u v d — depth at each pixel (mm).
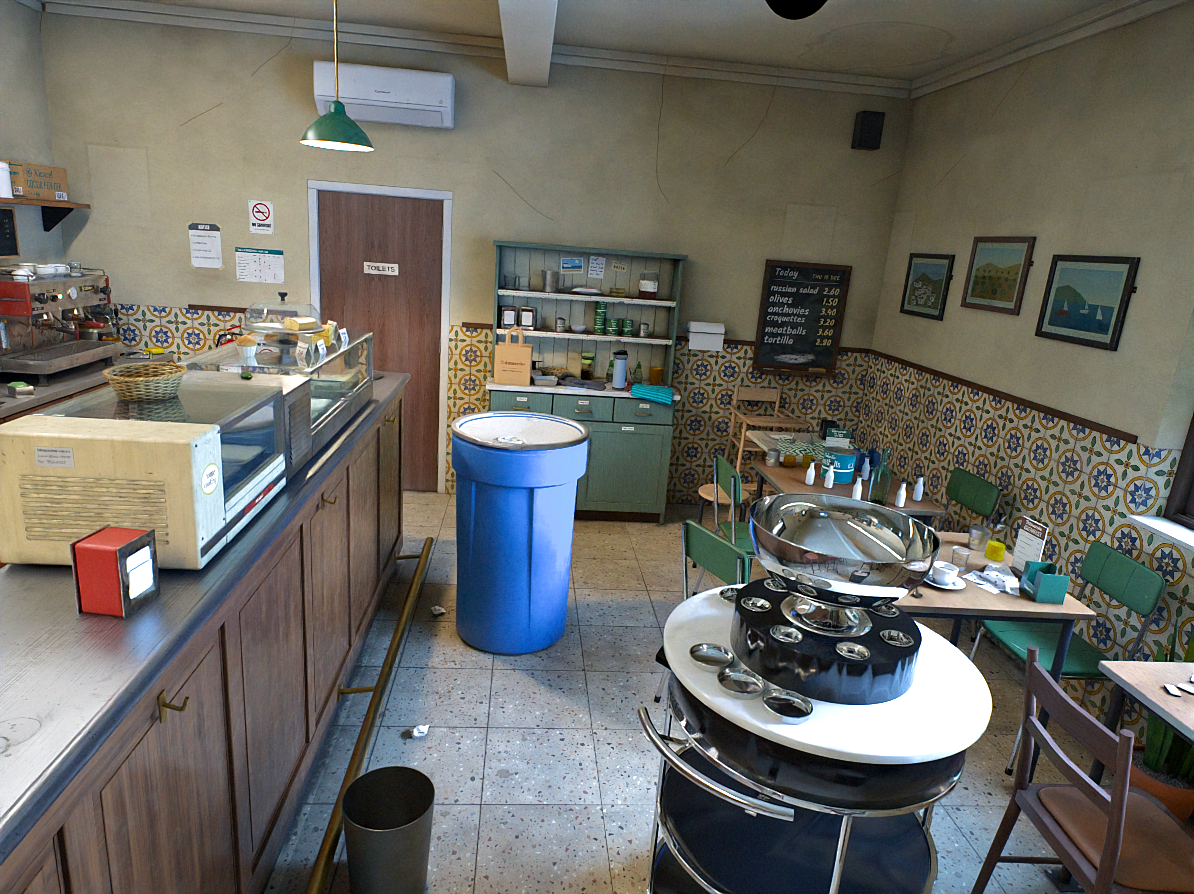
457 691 3046
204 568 1580
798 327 5175
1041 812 1963
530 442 3141
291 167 4665
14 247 4221
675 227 4951
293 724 2200
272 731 2004
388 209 4792
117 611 1360
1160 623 2821
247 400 2015
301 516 2131
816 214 5003
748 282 5088
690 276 5046
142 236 4703
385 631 3454
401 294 4940
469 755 2678
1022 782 2038
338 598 2692
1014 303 3741
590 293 4847
